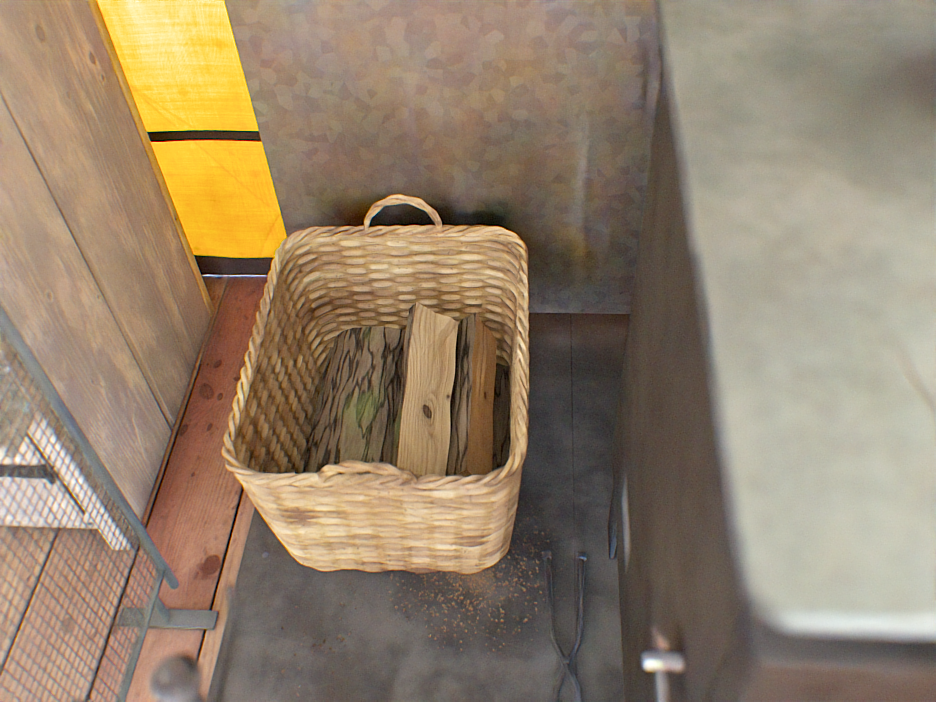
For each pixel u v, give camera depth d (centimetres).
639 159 112.4
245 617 109.9
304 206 121.7
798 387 39.8
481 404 114.9
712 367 41.0
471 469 106.3
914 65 55.9
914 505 35.7
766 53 57.6
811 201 48.0
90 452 89.4
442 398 112.5
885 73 55.5
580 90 105.4
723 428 38.7
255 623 109.4
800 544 34.8
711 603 45.6
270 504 98.9
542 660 104.7
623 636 88.8
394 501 96.6
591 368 133.3
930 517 35.3
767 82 55.4
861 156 50.3
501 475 92.5
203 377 136.1
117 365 112.0
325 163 115.9
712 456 46.0
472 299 127.1
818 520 35.5
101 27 106.3
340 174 117.1
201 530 118.7
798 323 42.3
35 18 92.7
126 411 114.7
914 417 38.5
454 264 122.3
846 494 36.2
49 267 96.0
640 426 77.7
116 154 110.9
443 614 109.0
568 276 128.6
